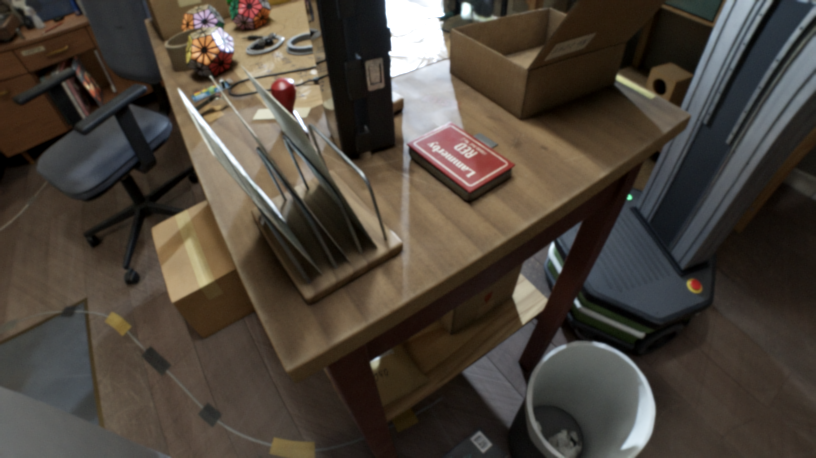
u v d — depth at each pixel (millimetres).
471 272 351
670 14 1739
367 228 355
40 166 1175
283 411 1069
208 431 1023
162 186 1581
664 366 1081
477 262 346
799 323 1119
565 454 904
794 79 606
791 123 636
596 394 887
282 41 683
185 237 1224
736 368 1042
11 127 1791
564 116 482
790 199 1520
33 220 1662
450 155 410
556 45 393
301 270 301
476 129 467
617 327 1014
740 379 1018
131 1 1020
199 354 1191
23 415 455
